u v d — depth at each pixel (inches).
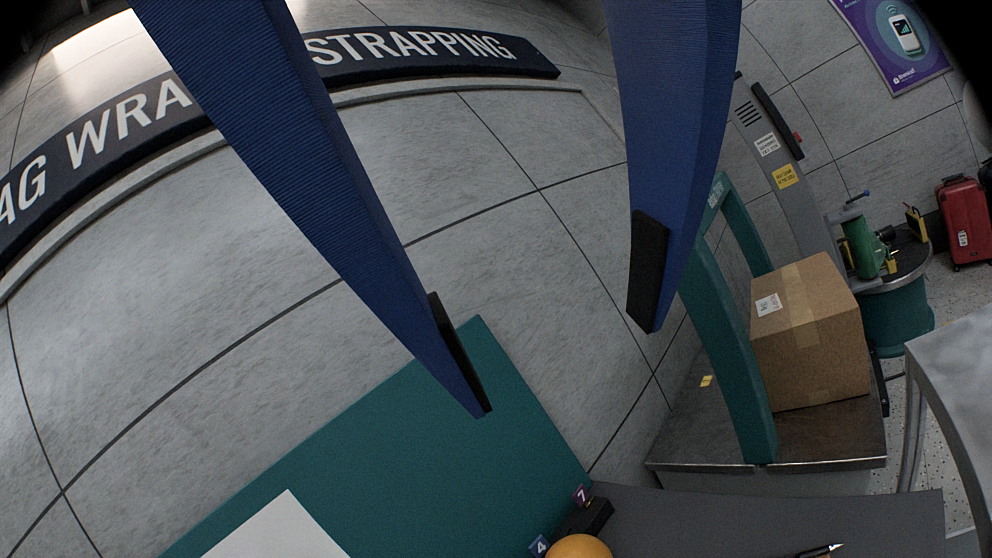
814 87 32.96
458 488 18.40
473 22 34.99
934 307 21.49
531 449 21.30
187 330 14.03
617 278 32.53
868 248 23.57
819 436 14.51
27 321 6.99
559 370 25.88
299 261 18.14
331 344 18.23
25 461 5.58
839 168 39.99
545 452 21.78
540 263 27.45
